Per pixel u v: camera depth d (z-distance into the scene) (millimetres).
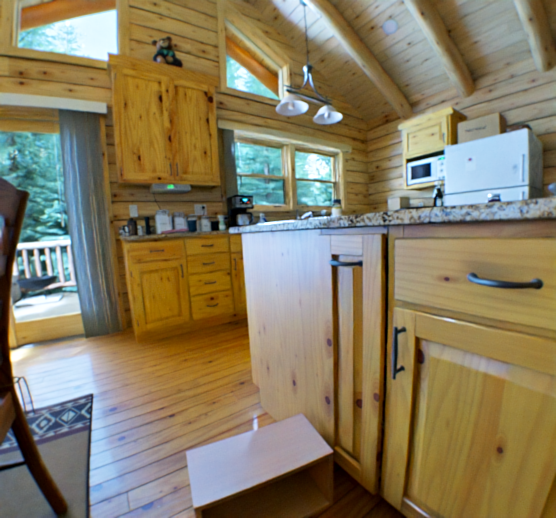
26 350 2036
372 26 2811
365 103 3962
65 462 934
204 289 2359
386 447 670
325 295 785
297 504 771
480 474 454
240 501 789
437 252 498
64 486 824
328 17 2720
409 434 588
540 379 378
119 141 2139
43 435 1075
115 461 966
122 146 2138
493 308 424
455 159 2603
